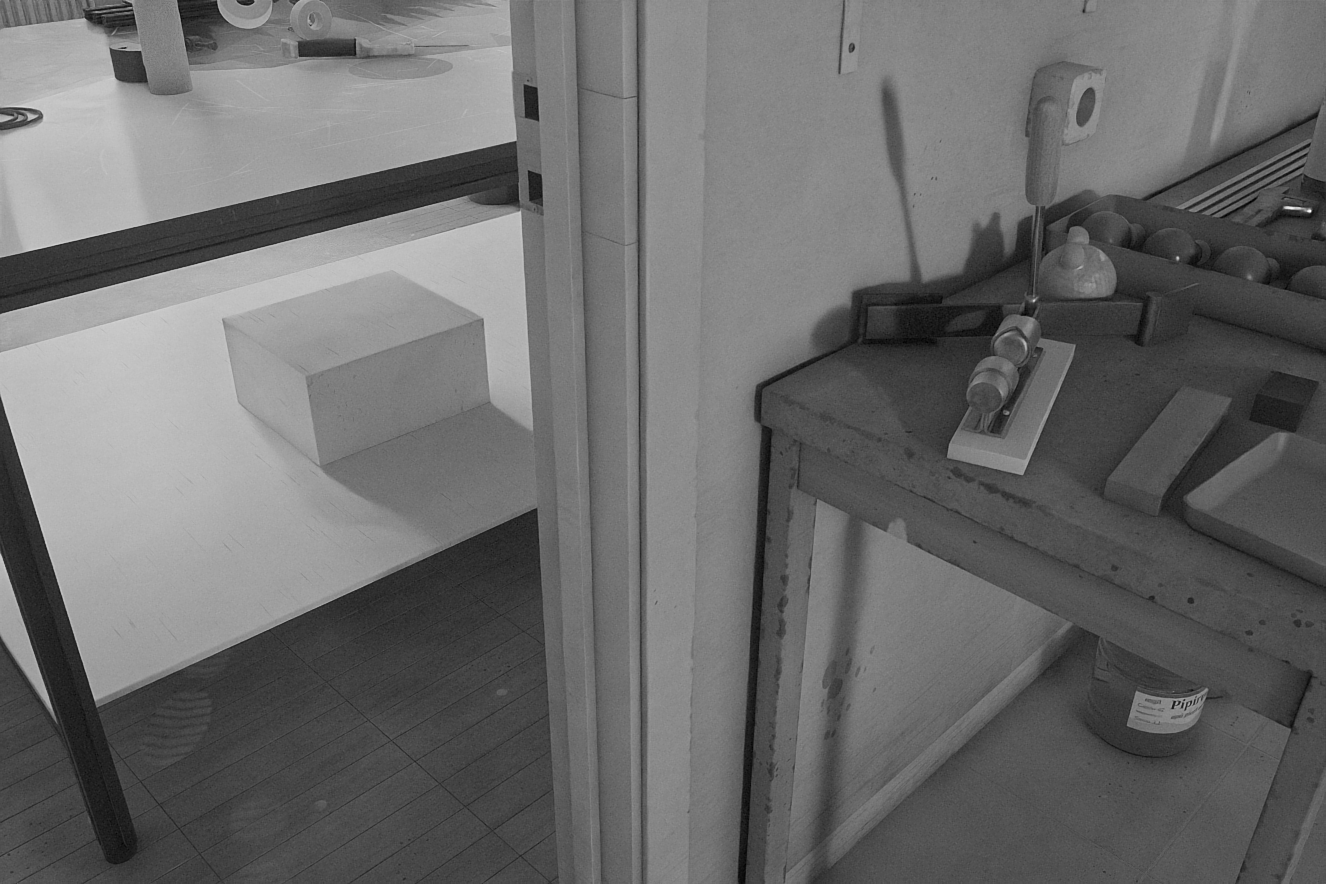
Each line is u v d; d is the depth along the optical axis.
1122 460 0.881
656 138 0.821
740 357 1.001
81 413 2.120
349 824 1.599
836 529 1.227
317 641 1.933
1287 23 1.635
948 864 1.545
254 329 2.033
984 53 1.104
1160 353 1.085
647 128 0.813
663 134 0.824
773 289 1.000
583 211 0.873
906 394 1.011
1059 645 1.888
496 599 2.034
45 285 1.213
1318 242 1.203
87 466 1.960
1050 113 0.849
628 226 0.848
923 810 1.625
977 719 1.738
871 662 1.404
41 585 1.332
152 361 2.306
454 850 1.562
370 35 2.119
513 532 2.213
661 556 1.003
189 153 1.470
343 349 1.964
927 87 1.056
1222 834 1.589
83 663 1.529
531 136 0.885
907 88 1.035
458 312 2.099
